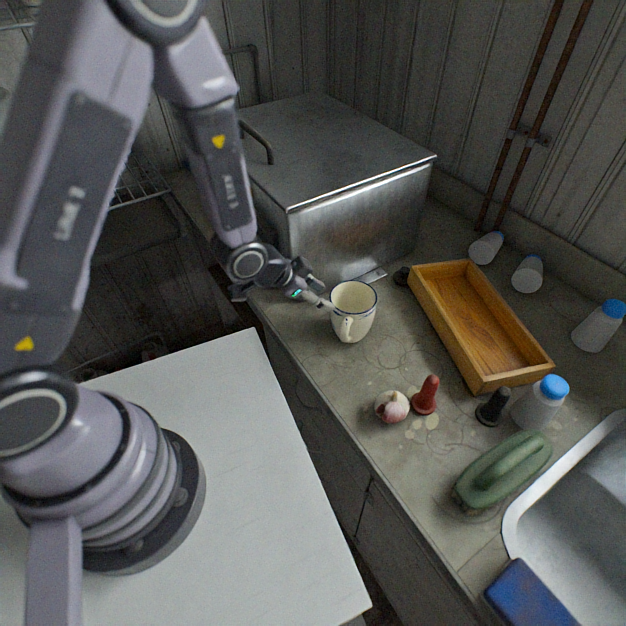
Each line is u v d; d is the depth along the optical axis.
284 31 1.156
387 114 1.173
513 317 0.747
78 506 0.398
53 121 0.252
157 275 1.457
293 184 0.704
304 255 0.747
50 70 0.248
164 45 0.278
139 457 0.453
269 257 0.509
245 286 0.585
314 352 0.755
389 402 0.624
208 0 1.007
